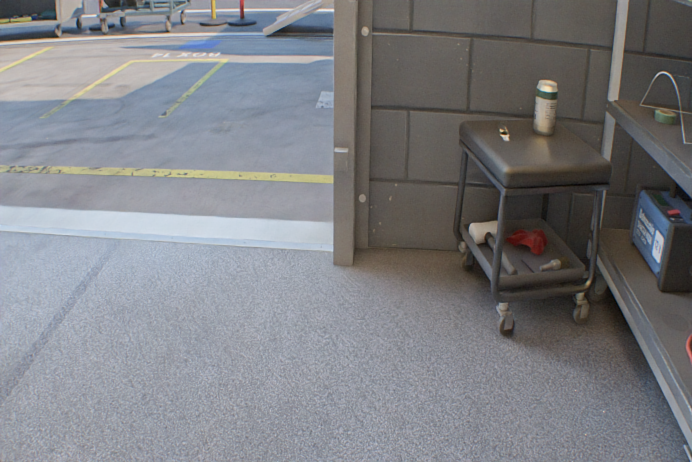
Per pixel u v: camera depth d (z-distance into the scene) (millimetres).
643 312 1354
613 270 1536
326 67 4389
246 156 2798
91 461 1216
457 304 1770
